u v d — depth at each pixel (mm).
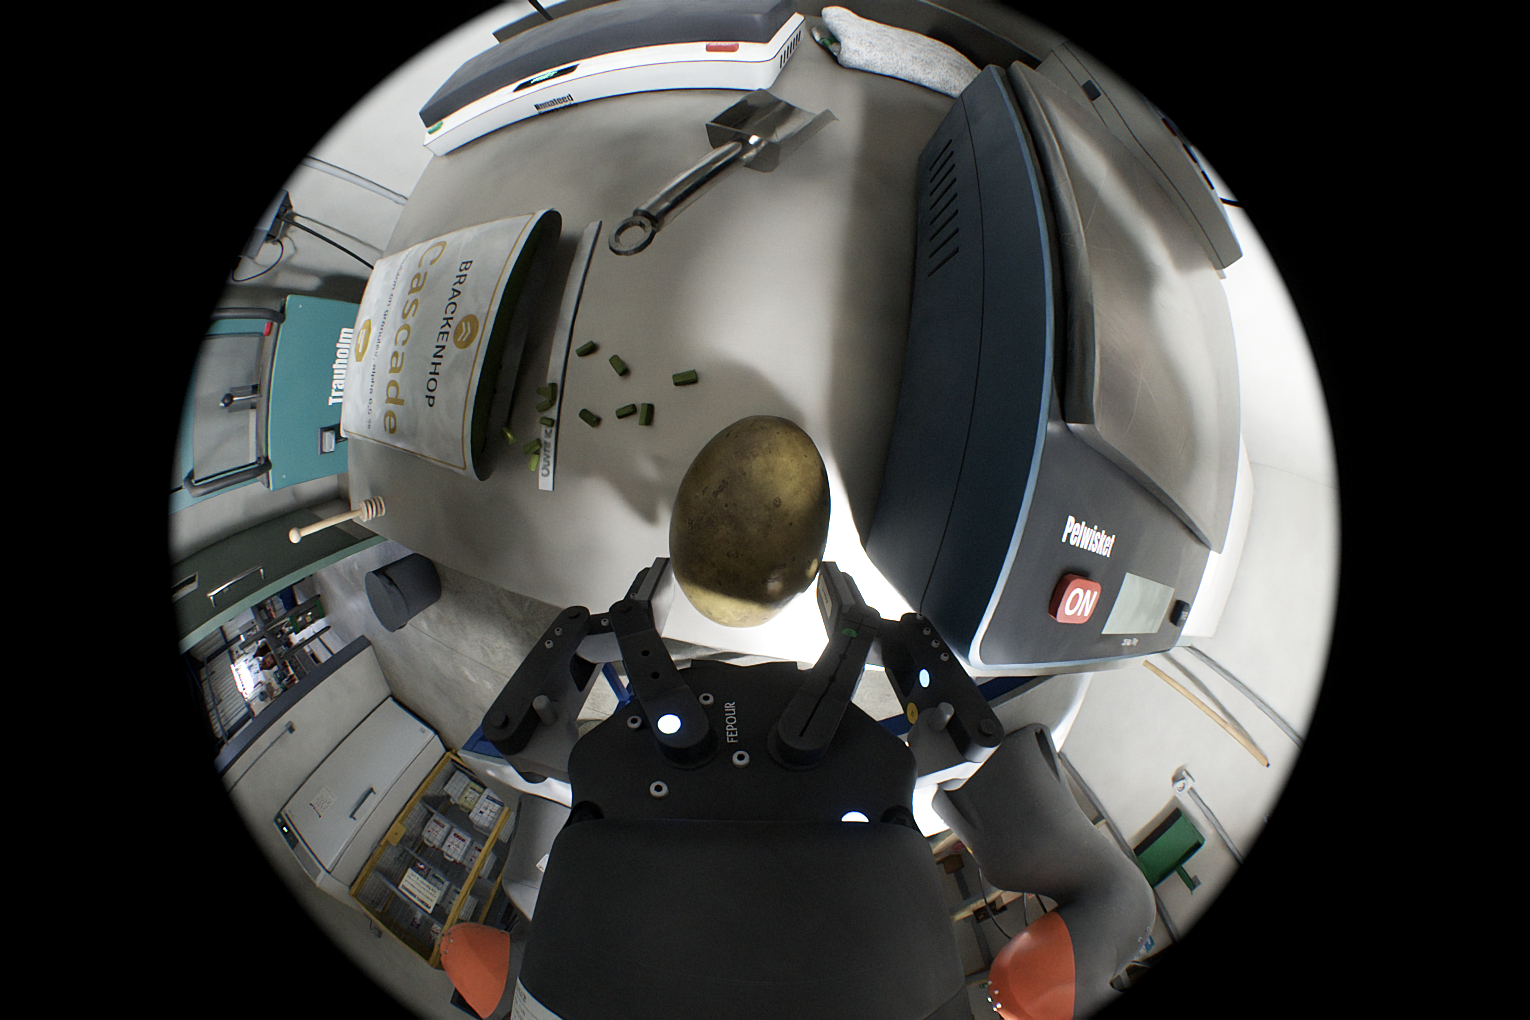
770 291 147
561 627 95
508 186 107
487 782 405
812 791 54
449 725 1551
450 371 121
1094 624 82
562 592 197
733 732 68
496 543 188
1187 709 323
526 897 217
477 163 88
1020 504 71
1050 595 77
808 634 203
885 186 120
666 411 166
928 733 71
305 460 304
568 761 57
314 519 697
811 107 95
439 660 1344
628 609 106
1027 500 70
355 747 859
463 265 100
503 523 184
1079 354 51
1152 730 447
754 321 152
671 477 176
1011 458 74
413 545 190
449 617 1242
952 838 942
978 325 85
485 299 112
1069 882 113
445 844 947
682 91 86
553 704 75
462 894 621
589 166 111
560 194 117
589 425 167
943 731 71
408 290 96
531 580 195
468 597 1200
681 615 200
